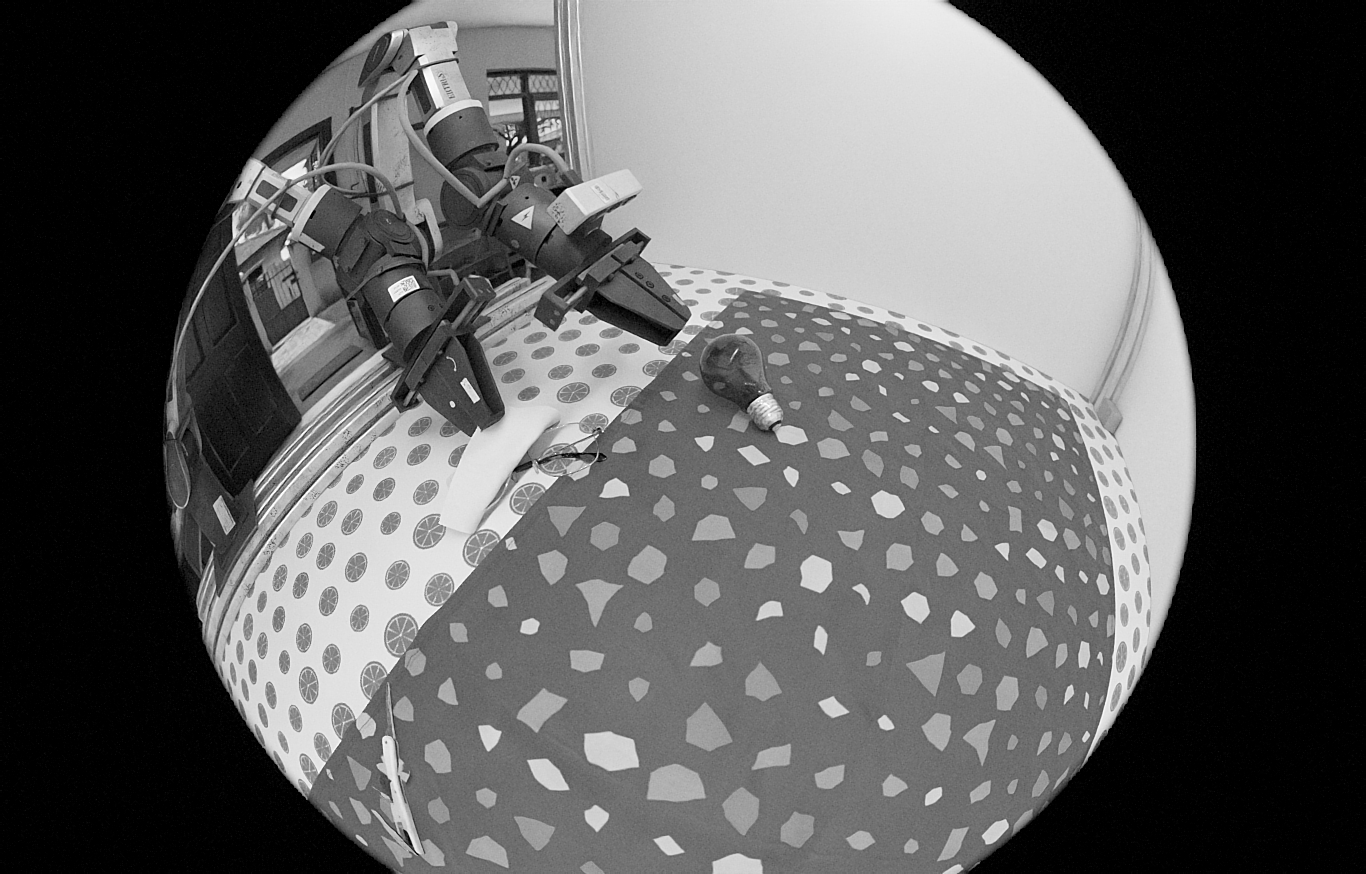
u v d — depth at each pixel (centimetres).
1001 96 16.8
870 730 14.6
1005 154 23.7
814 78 31.2
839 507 25.9
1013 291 36.2
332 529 24.9
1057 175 19.4
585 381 38.7
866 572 22.0
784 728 15.6
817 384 36.6
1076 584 16.9
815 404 34.4
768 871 8.9
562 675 18.2
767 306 50.3
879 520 24.8
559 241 24.8
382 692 15.4
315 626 17.6
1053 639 14.6
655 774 13.9
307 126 69.4
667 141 48.3
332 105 77.0
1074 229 22.8
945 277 42.0
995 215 31.1
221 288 69.0
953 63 17.7
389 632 18.9
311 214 15.2
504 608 21.2
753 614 20.8
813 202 45.7
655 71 39.0
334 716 12.6
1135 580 13.4
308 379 221.3
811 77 31.3
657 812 12.0
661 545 24.6
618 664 18.8
